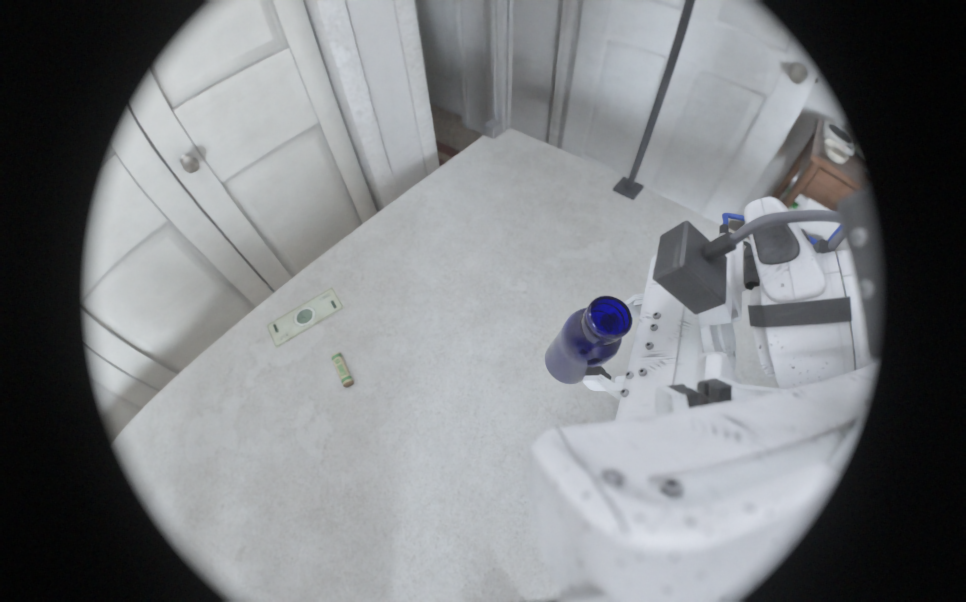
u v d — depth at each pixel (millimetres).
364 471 541
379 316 698
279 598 435
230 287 797
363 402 604
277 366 645
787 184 1220
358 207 982
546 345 652
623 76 1300
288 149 733
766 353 202
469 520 500
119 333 616
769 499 64
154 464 537
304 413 594
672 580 61
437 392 610
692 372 230
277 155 721
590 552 75
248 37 543
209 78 535
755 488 68
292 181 780
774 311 186
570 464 98
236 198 701
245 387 622
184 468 538
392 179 963
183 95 515
